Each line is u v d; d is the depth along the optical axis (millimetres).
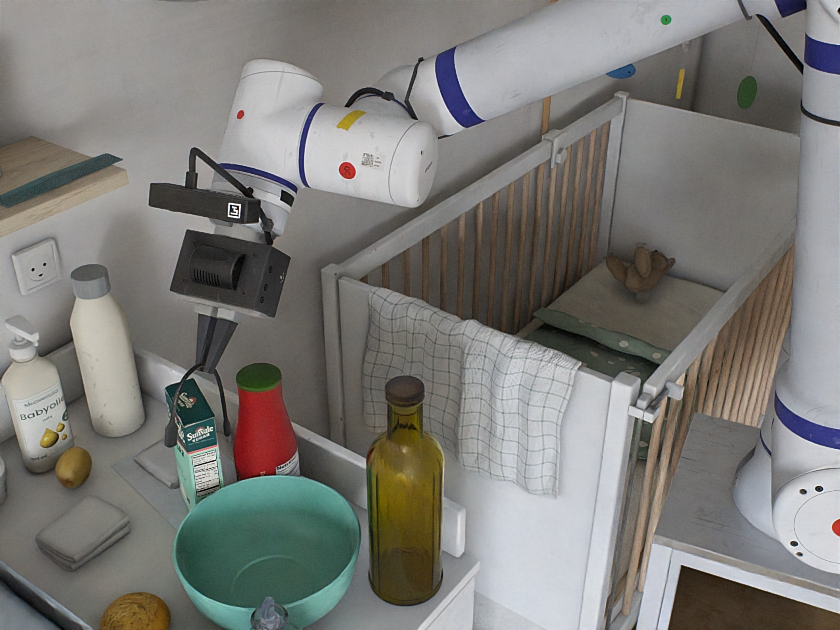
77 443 1365
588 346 2383
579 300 2638
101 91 1350
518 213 2530
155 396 1449
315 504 1184
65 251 1387
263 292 1099
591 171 2617
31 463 1298
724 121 2494
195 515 1136
